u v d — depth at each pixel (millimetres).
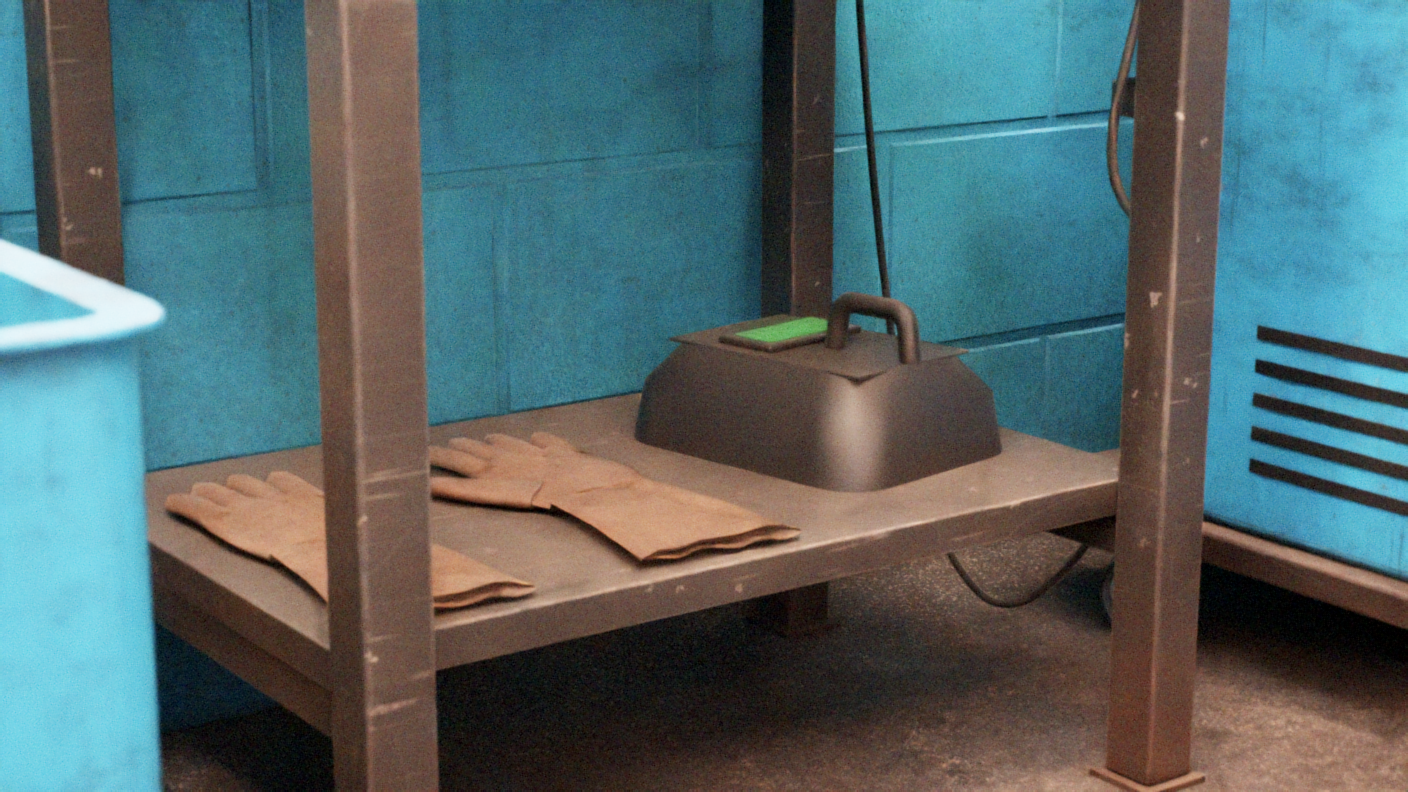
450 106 2059
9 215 1851
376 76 1364
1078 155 2515
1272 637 2258
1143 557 1855
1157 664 1864
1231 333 2081
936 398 1887
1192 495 1850
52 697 953
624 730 2023
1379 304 1945
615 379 2218
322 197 1395
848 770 1938
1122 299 2597
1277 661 2193
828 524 1749
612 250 2188
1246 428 2082
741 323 2040
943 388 1897
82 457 941
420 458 1431
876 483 1837
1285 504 2058
